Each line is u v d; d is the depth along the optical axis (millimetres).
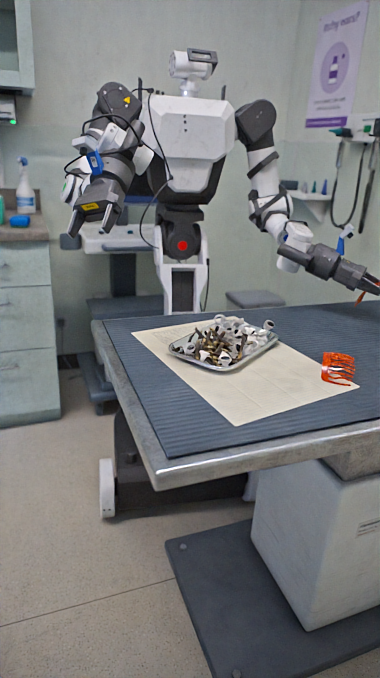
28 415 2045
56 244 2291
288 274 2590
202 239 1461
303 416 739
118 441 1700
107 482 1477
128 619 1226
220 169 1350
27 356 1868
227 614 1204
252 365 907
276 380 852
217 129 1250
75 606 1252
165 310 1498
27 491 1658
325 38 2095
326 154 2173
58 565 1372
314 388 831
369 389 840
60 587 1303
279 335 1067
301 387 832
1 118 1802
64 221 2261
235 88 2305
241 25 2197
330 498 1011
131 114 1230
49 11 1903
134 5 2005
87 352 2459
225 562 1361
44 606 1246
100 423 2095
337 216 2139
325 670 1127
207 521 1574
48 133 2083
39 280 1766
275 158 1368
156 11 2045
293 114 2401
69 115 2086
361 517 1038
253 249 2708
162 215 1416
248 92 2336
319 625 1168
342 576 1112
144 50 2090
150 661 1126
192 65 1213
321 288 2308
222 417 723
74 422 2090
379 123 1675
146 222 2413
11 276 1722
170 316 1146
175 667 1116
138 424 701
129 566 1385
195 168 1300
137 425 699
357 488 989
